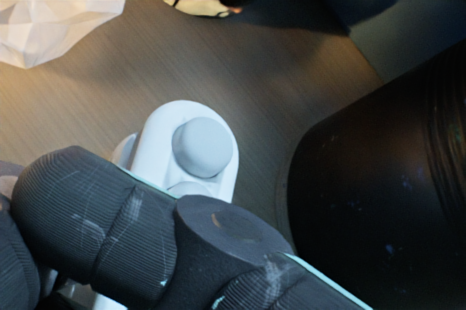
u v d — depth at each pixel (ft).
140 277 0.251
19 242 0.252
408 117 0.522
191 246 0.250
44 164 0.261
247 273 0.247
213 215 0.274
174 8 0.693
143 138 0.471
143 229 0.253
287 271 0.250
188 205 0.274
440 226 0.480
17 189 0.260
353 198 0.566
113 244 0.249
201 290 0.250
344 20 0.871
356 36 0.877
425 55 0.820
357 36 0.875
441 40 0.787
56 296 0.312
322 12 0.885
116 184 0.263
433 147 0.482
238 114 0.692
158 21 0.670
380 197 0.534
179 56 0.669
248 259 0.247
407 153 0.509
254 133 0.697
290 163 0.684
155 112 0.487
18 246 0.251
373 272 0.562
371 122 0.576
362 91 0.868
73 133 0.549
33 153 0.515
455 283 0.500
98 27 0.613
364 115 0.599
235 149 0.514
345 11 0.859
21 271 0.244
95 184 0.258
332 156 0.610
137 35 0.642
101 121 0.574
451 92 0.481
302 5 0.859
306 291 0.241
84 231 0.249
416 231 0.503
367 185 0.550
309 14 0.861
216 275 0.247
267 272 0.246
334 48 0.866
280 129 0.726
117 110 0.590
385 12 0.818
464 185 0.453
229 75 0.707
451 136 0.466
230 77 0.707
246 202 0.650
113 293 0.260
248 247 0.260
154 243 0.252
